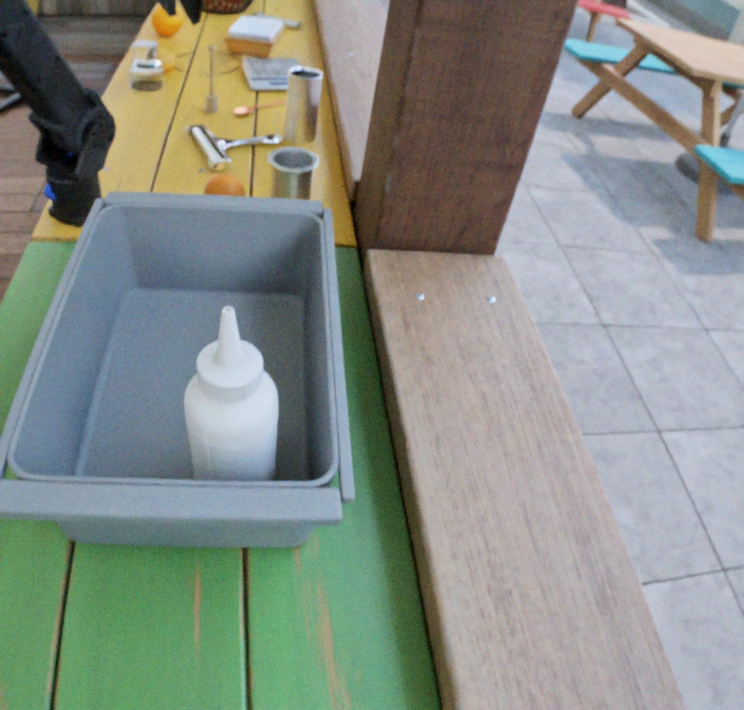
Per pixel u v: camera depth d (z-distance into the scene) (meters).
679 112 4.323
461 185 0.594
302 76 0.838
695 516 1.699
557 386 0.537
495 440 0.483
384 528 0.469
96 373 0.507
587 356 2.111
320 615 0.413
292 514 0.349
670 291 2.503
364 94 0.920
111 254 0.548
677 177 3.390
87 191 0.644
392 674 0.391
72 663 0.357
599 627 0.384
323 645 0.398
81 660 0.359
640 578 1.530
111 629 0.378
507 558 0.412
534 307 2.252
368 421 0.540
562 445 0.491
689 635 1.429
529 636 0.374
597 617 0.389
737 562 1.605
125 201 0.534
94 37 3.548
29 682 0.342
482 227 0.636
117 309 0.569
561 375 2.021
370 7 1.305
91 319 0.496
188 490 0.348
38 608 0.376
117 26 3.737
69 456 0.437
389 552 0.456
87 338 0.485
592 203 2.926
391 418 0.514
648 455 1.836
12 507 0.317
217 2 1.246
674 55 2.605
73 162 0.645
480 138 0.557
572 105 3.894
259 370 0.369
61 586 0.391
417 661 0.400
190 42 1.122
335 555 0.447
